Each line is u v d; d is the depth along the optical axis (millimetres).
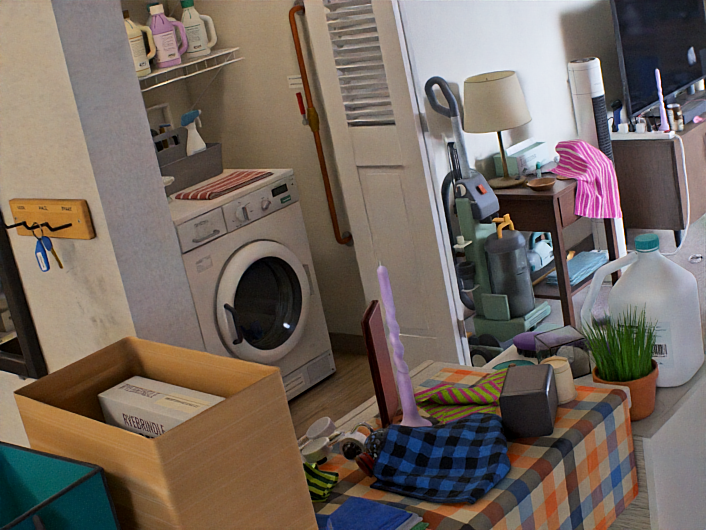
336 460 1782
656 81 5289
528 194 4301
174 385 1445
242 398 1259
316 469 1748
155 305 1601
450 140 4465
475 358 4240
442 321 4053
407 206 3975
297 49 4230
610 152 4807
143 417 1399
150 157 1580
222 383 1392
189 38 4440
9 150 1632
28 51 1513
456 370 2022
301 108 4264
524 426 1716
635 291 1980
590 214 4408
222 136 4777
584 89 4706
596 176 4432
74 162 1531
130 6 4565
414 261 4039
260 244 4127
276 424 1298
